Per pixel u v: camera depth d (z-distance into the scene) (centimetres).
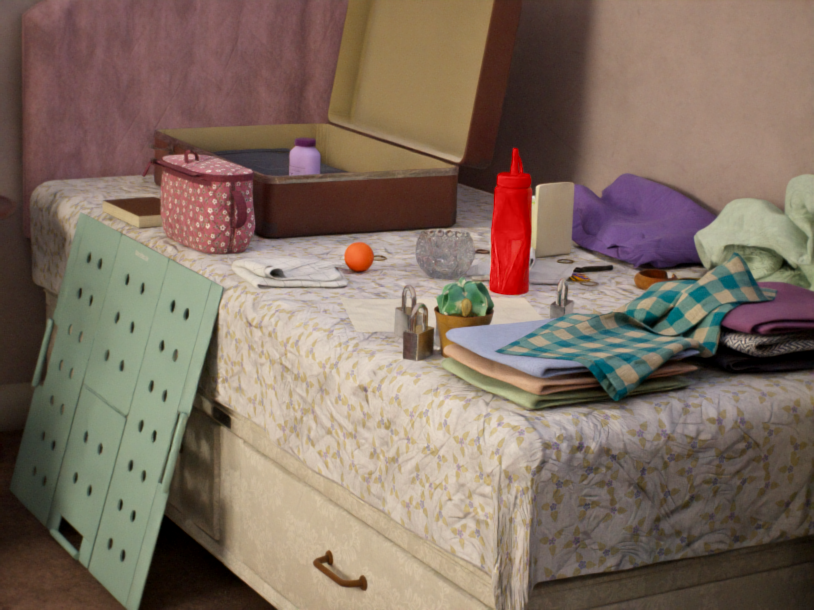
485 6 355.8
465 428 233.3
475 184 404.1
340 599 274.8
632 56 349.6
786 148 313.1
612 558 234.4
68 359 347.3
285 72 407.0
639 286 301.5
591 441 229.2
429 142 370.1
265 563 298.1
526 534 226.8
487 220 358.1
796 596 257.0
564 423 229.2
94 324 339.7
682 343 241.7
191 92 397.3
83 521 327.4
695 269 319.9
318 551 280.1
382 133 387.0
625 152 354.3
